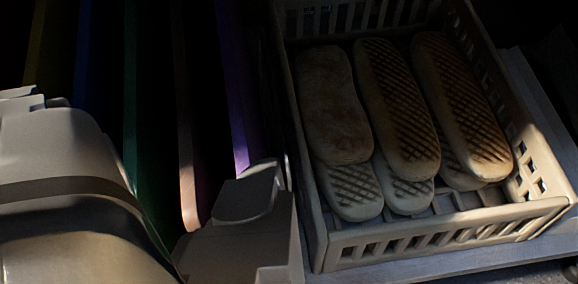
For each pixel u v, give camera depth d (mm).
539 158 573
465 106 641
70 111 94
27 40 482
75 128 84
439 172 658
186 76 403
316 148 608
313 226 516
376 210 609
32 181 60
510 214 524
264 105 734
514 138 623
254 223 104
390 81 664
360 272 605
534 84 686
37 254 55
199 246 97
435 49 697
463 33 720
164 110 471
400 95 650
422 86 686
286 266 86
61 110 94
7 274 53
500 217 527
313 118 618
